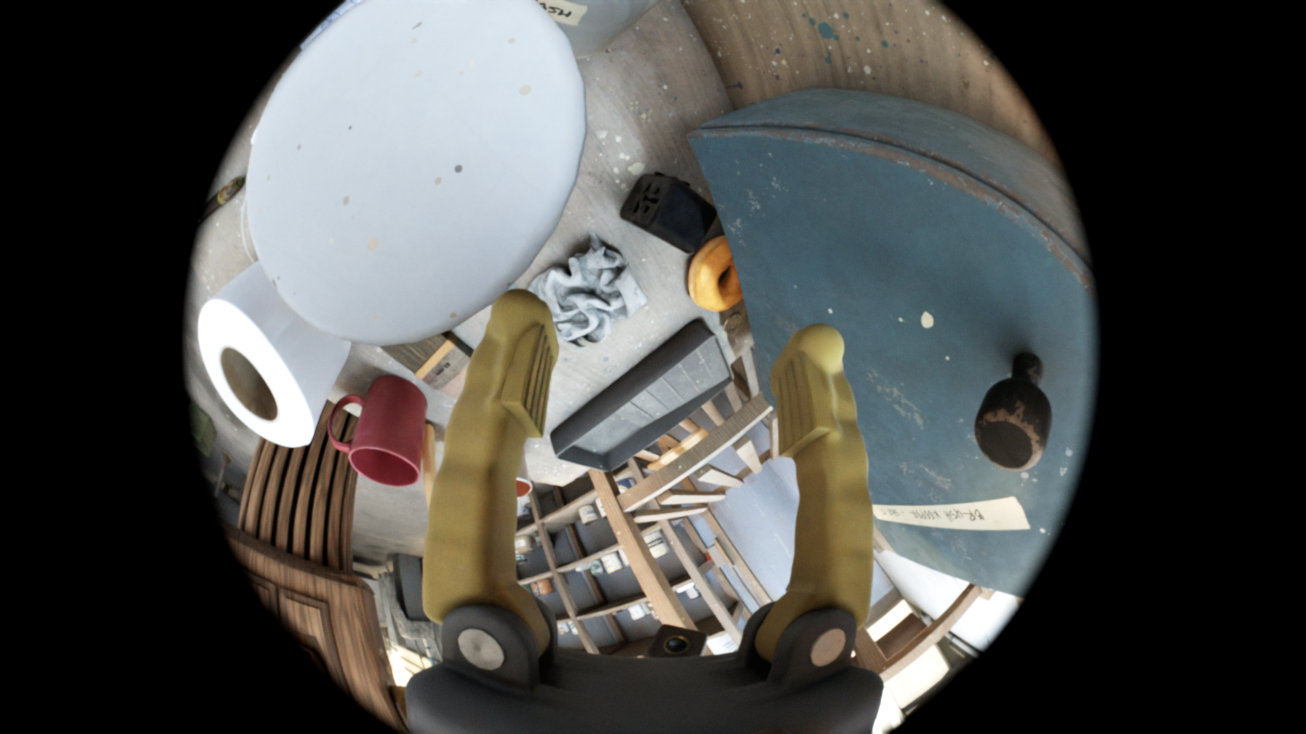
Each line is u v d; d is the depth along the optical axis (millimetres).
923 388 70
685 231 188
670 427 435
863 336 98
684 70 144
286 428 59
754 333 243
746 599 974
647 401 401
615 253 222
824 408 58
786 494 1271
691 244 199
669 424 439
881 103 50
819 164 61
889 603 468
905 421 91
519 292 69
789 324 166
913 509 101
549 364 83
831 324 120
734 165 99
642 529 1553
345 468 235
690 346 328
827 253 90
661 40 116
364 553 1721
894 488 125
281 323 51
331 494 173
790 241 108
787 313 159
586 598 1343
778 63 100
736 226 141
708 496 722
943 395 58
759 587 676
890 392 96
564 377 313
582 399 352
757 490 1377
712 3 73
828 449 52
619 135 172
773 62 103
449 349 202
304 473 137
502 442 50
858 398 131
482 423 50
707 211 185
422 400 218
